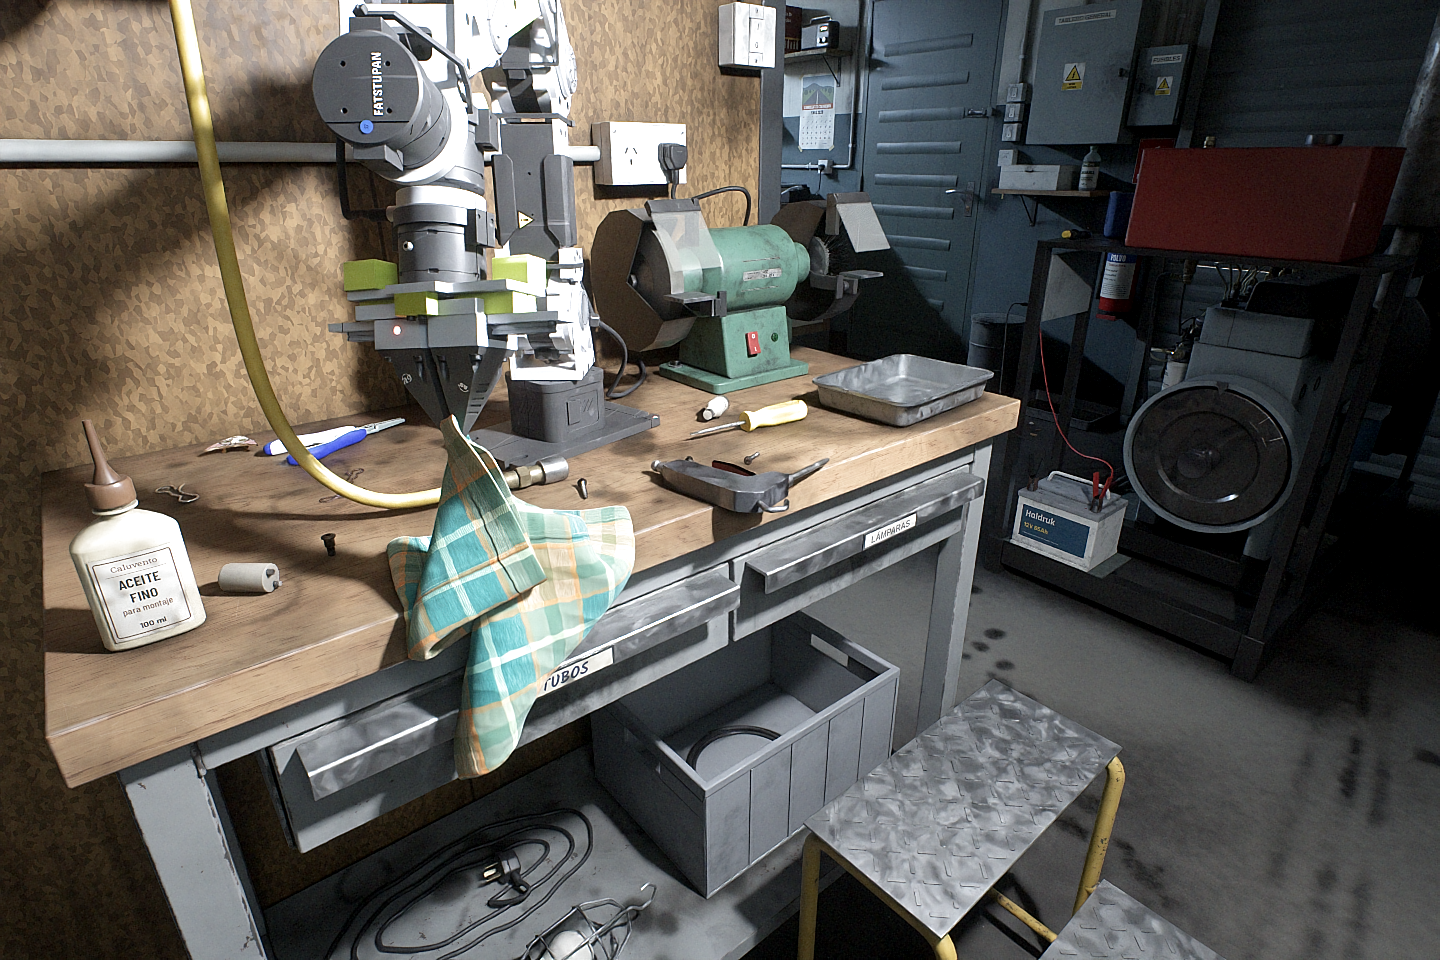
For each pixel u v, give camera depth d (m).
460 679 0.605
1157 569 2.405
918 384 1.072
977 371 1.018
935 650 1.155
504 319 0.499
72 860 0.898
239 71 0.780
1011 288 4.092
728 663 1.403
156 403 0.819
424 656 0.524
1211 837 1.454
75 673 0.471
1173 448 2.154
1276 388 2.009
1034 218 3.903
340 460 0.804
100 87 0.718
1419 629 2.099
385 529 0.654
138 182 0.756
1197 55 3.129
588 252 1.092
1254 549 2.153
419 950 0.990
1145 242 1.841
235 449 0.834
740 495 0.681
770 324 1.076
